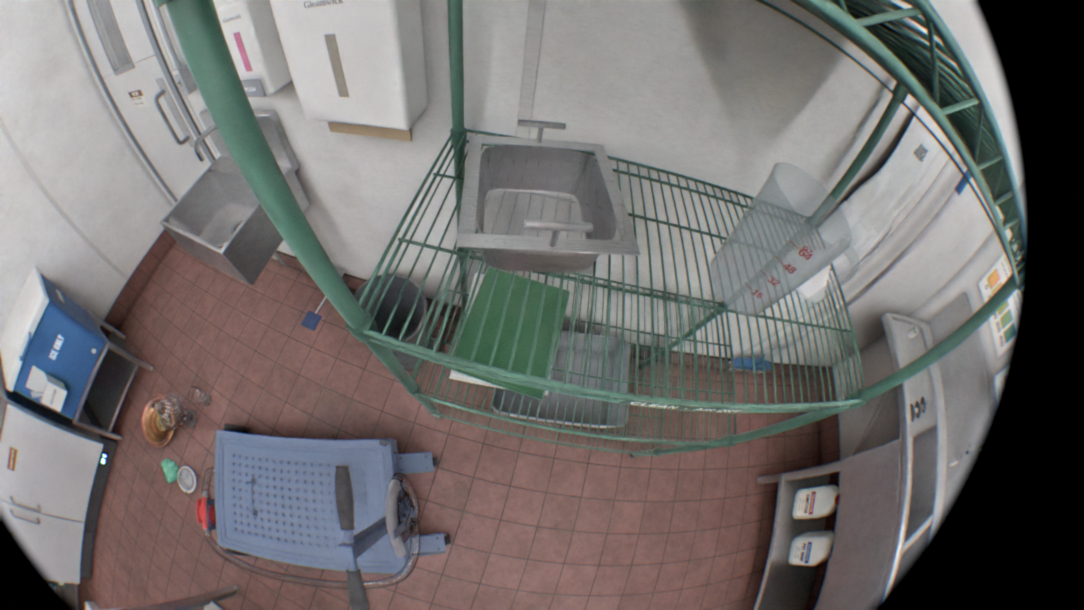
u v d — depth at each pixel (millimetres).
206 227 937
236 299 1514
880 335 679
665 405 304
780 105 395
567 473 1035
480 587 723
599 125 578
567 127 604
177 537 604
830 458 704
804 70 325
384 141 767
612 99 529
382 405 1225
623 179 656
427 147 747
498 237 343
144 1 497
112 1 476
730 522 744
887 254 443
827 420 864
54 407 423
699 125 500
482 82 581
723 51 382
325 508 794
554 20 452
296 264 1596
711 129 495
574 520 900
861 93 274
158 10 509
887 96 233
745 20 325
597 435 612
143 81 788
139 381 1092
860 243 453
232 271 784
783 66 343
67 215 856
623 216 364
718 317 939
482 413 660
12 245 452
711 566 619
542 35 478
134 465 767
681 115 501
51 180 709
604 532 849
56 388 469
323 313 1497
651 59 447
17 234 489
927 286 376
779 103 393
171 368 1192
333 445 952
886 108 230
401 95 528
